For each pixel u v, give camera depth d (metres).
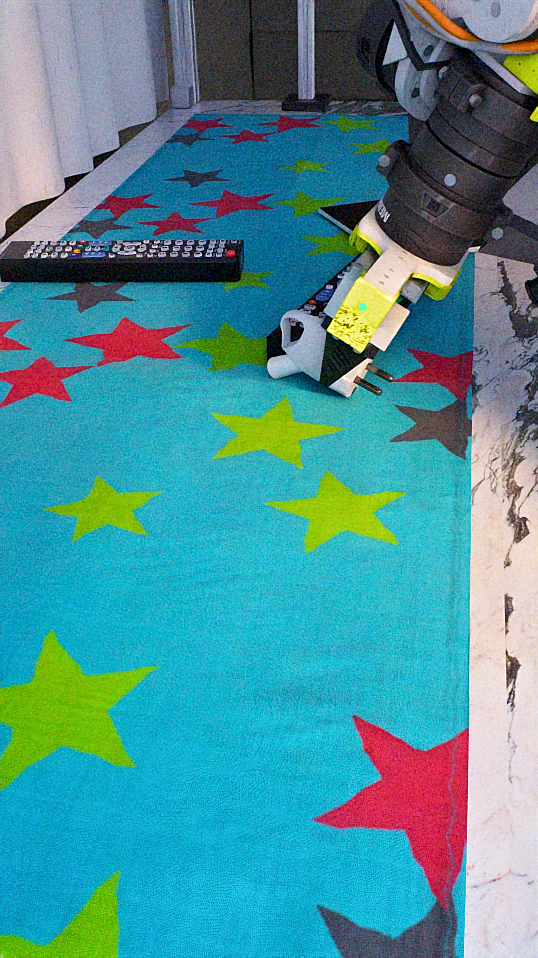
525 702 0.382
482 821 0.336
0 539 0.485
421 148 0.495
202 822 0.338
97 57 1.090
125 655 0.411
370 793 0.346
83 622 0.428
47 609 0.433
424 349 0.653
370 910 0.308
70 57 1.005
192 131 1.214
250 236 0.862
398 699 0.384
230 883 0.317
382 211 0.521
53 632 0.421
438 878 0.317
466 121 0.473
